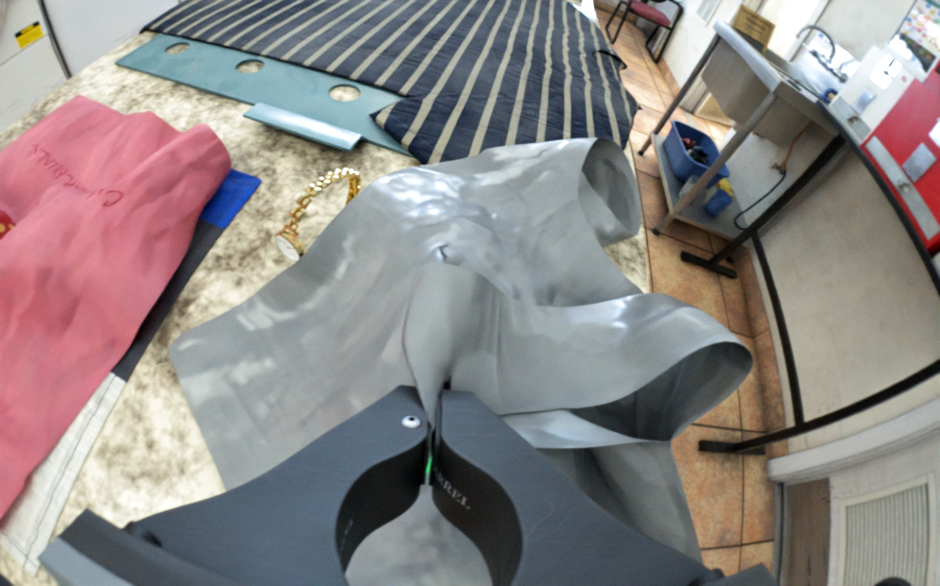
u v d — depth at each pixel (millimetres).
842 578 321
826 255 998
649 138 1901
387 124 306
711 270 1483
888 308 647
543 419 109
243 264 208
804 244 1134
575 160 263
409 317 97
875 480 446
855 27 941
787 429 720
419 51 411
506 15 561
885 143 566
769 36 1281
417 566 86
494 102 365
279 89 325
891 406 500
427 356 88
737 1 1955
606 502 144
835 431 667
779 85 907
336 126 302
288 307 188
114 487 107
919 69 470
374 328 164
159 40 357
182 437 136
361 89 346
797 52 1353
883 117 592
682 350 111
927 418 349
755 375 1129
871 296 733
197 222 218
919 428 361
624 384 124
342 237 197
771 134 1233
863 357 684
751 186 1590
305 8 449
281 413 152
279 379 164
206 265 202
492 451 63
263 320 185
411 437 66
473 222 203
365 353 159
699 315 123
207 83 314
